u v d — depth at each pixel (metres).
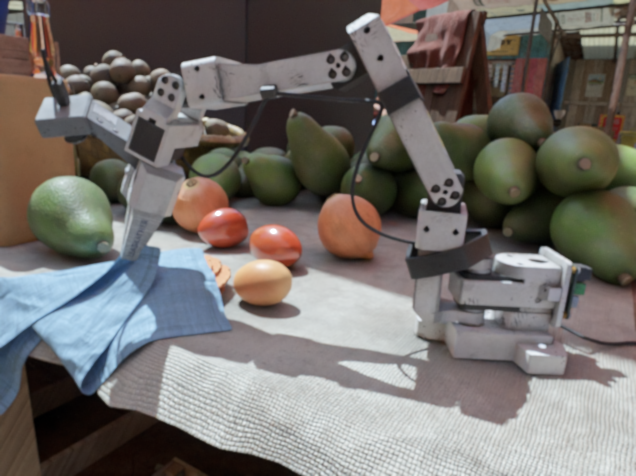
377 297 0.481
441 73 1.954
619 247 0.543
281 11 1.725
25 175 0.585
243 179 0.954
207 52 1.709
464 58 1.898
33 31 0.692
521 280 0.358
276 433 0.298
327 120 2.113
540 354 0.345
